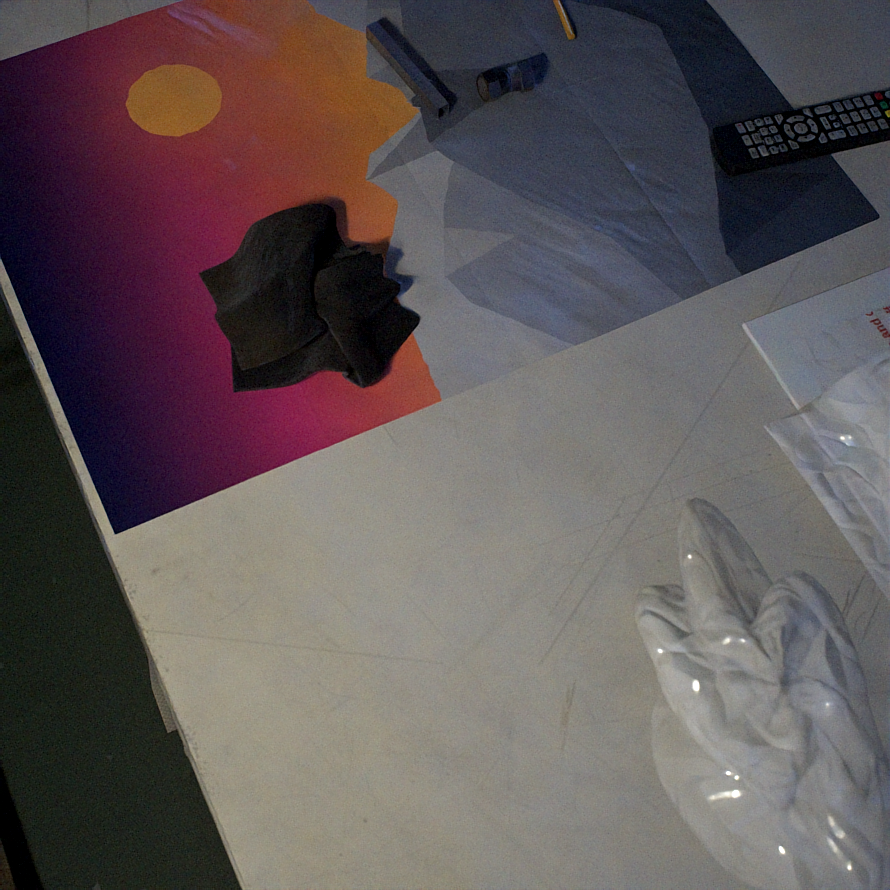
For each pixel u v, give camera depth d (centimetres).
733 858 96.1
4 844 153.9
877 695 102.3
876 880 89.5
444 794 97.8
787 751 90.8
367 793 97.7
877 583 106.0
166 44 133.3
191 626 103.6
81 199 123.6
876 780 99.1
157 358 115.4
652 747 99.9
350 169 126.1
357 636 103.6
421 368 115.6
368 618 104.3
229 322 113.6
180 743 171.8
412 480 110.3
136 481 109.5
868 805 98.2
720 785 95.4
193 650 102.7
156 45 133.2
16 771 169.6
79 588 181.9
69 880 163.2
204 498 109.0
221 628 103.6
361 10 136.4
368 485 110.0
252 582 105.5
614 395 114.8
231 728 99.8
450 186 125.4
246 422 112.4
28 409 195.3
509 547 107.6
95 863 164.3
